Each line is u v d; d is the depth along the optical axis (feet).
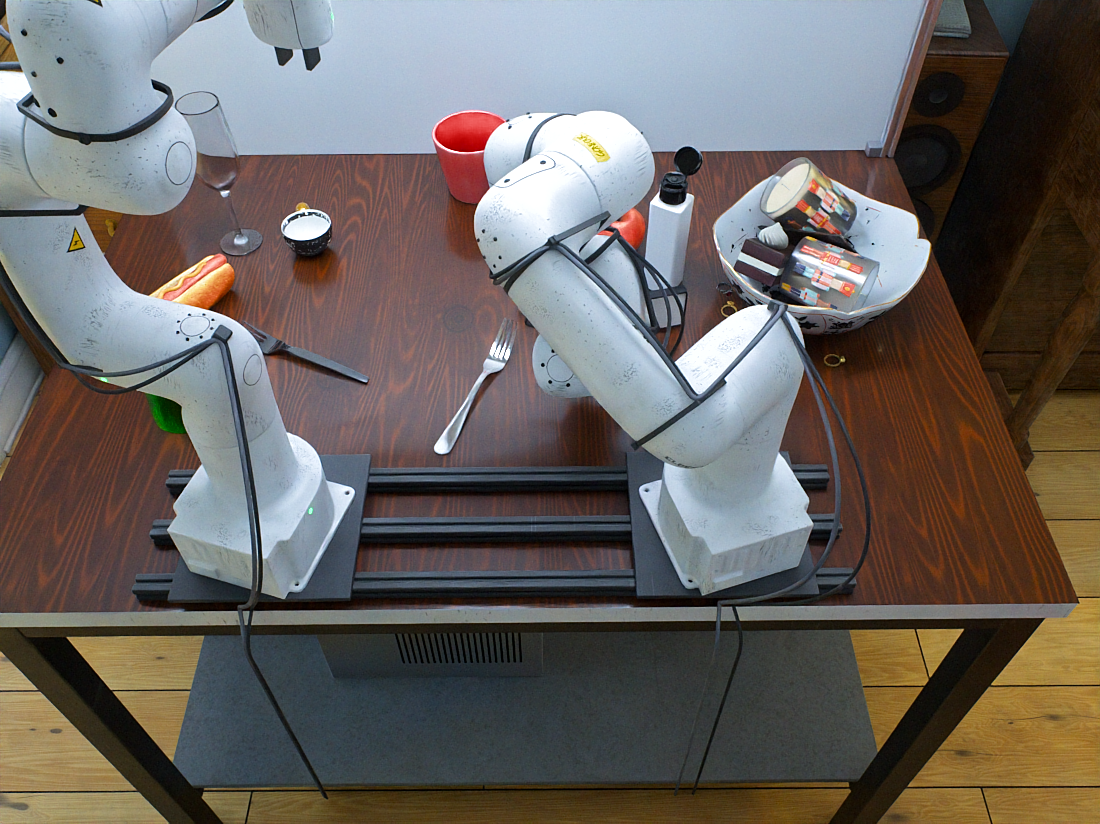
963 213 7.073
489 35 4.251
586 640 5.289
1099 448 7.134
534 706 5.040
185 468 3.443
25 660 3.395
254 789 5.514
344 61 4.341
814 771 4.810
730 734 4.937
